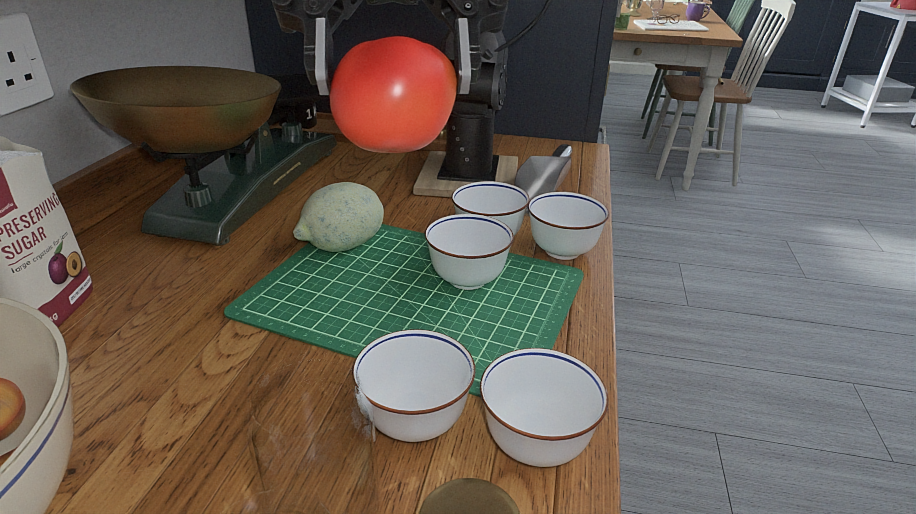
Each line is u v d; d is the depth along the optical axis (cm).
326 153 88.8
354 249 66.3
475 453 42.9
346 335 53.4
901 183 316.6
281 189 77.0
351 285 60.2
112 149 74.2
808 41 455.1
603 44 90.6
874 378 185.1
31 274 50.4
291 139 84.2
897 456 159.0
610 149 349.6
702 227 268.4
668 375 184.1
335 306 57.1
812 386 181.4
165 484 40.0
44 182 51.6
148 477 40.5
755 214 280.9
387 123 31.5
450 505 38.0
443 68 32.2
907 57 447.3
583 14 89.1
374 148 33.6
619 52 274.6
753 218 277.3
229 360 50.7
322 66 32.2
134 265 63.1
